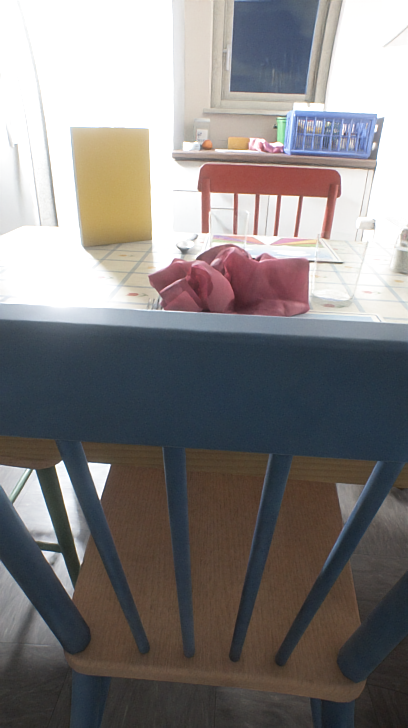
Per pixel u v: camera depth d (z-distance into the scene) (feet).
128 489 2.218
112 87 6.718
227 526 2.029
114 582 1.112
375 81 6.927
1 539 0.999
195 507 2.125
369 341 0.551
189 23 7.426
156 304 2.007
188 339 0.561
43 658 2.837
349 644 1.410
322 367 0.574
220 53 7.977
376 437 0.655
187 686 2.714
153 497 2.175
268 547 0.940
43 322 0.570
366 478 1.628
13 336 0.577
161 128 7.075
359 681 1.461
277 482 0.772
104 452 1.674
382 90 6.518
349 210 6.977
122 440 0.703
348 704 1.558
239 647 1.393
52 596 1.239
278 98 8.414
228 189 3.746
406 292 2.284
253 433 0.669
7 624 3.020
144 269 2.509
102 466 4.501
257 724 2.577
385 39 5.366
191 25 7.436
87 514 0.894
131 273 2.430
